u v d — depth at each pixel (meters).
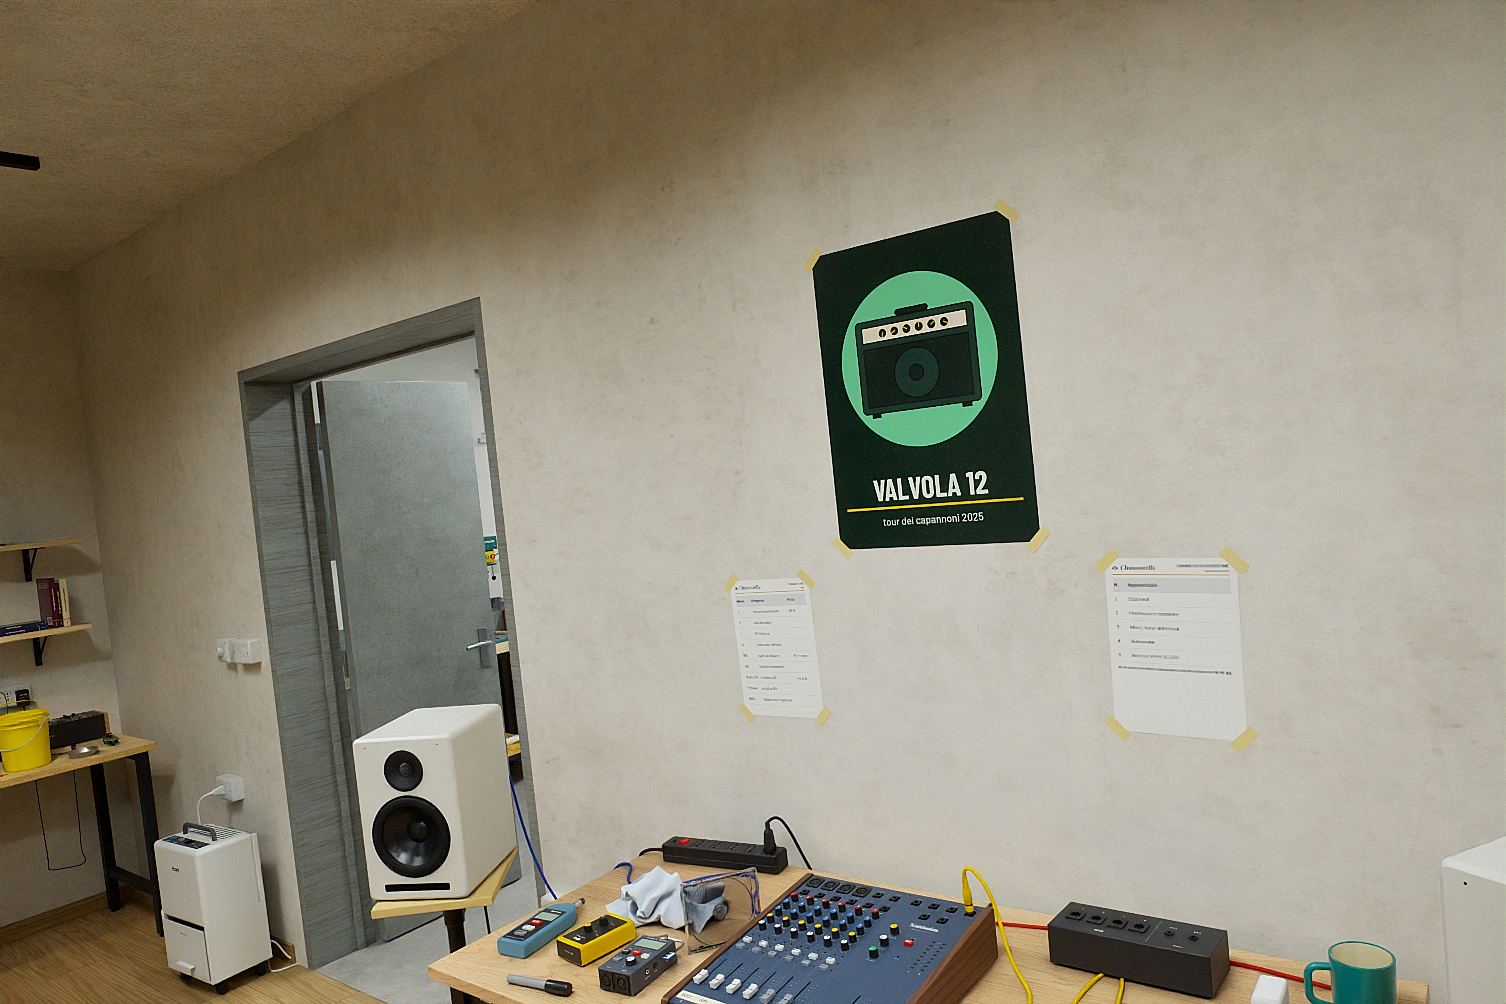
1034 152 1.726
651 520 2.349
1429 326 1.401
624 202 2.319
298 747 3.554
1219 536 1.595
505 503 2.668
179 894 3.445
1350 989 1.333
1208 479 1.598
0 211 3.509
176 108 2.824
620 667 2.453
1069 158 1.691
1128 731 1.709
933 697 1.934
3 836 4.063
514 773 5.854
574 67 2.382
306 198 3.146
